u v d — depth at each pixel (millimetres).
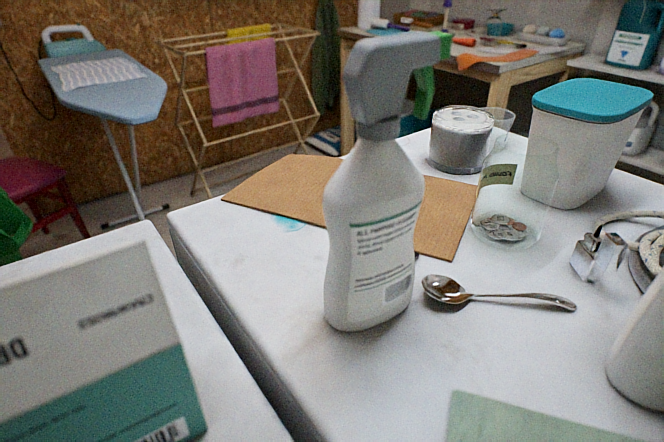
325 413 362
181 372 304
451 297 473
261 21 2721
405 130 2350
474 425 342
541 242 558
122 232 594
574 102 575
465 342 423
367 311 420
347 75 316
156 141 2675
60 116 2312
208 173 2912
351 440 342
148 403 300
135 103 1425
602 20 1918
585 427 344
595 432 340
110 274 262
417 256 528
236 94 2114
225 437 346
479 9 2391
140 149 2640
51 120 2190
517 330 434
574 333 430
